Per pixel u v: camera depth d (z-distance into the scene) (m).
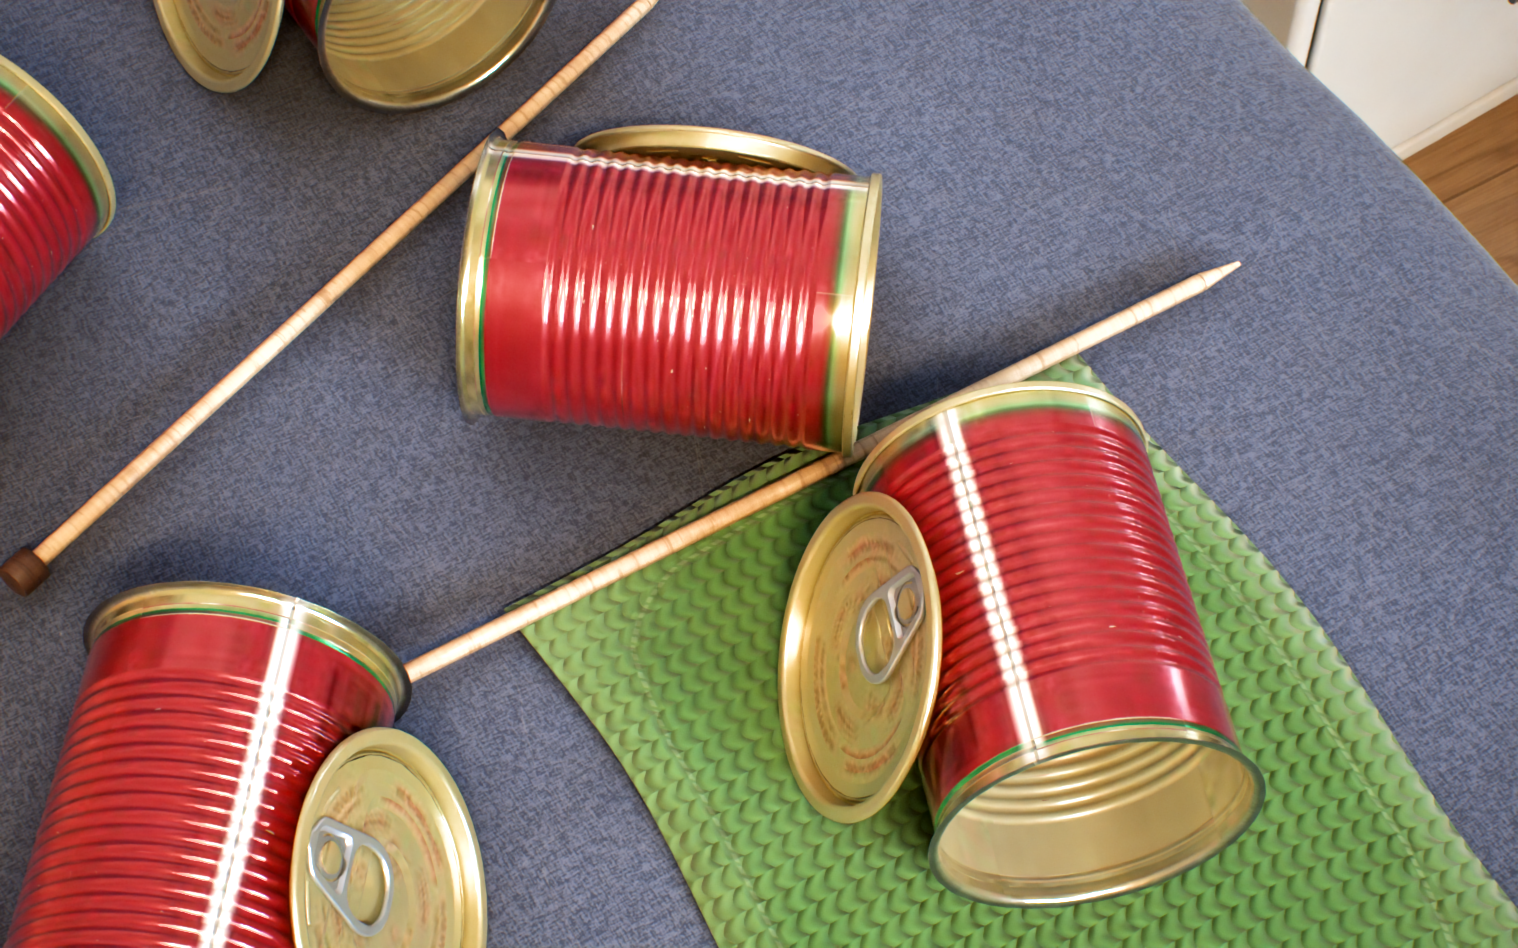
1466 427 0.861
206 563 0.839
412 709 0.808
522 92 0.946
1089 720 0.702
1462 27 1.375
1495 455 0.854
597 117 0.939
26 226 0.840
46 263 0.854
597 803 0.789
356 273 0.891
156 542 0.843
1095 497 0.746
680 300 0.797
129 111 0.941
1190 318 0.888
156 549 0.842
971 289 0.894
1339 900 0.767
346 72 0.925
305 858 0.691
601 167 0.817
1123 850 0.771
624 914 0.769
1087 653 0.713
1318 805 0.784
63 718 0.808
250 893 0.689
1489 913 0.765
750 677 0.809
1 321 0.845
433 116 0.940
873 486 0.777
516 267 0.799
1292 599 0.823
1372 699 0.809
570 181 0.811
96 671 0.732
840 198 0.808
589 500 0.850
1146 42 0.958
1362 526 0.840
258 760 0.706
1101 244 0.904
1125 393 0.872
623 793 0.791
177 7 0.955
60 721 0.808
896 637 0.748
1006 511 0.741
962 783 0.714
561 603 0.817
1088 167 0.924
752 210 0.804
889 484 0.769
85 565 0.839
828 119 0.937
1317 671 0.809
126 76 0.950
